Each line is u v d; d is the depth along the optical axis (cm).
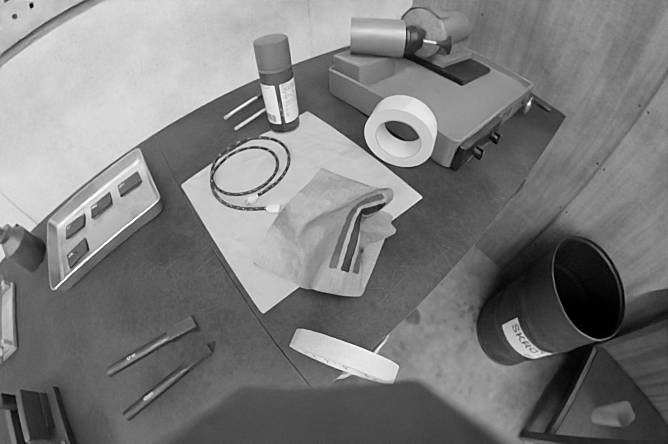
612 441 39.1
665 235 48.0
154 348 31.1
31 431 16.9
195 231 42.9
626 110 45.9
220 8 49.0
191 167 51.4
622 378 73.5
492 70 65.8
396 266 38.8
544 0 47.6
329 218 38.1
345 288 33.7
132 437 24.5
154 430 25.7
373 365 22.0
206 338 33.5
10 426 15.8
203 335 33.7
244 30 57.4
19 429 16.7
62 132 40.8
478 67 62.5
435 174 48.2
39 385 25.8
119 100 47.5
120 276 38.3
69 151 44.6
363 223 40.9
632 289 65.6
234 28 55.3
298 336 25.3
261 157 51.5
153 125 58.4
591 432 64.3
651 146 43.5
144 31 41.2
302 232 41.8
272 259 37.8
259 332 34.1
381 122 43.0
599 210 69.1
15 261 33.6
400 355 111.9
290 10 60.7
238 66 64.1
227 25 53.5
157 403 27.9
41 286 36.4
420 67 63.5
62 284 34.0
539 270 77.1
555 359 101.4
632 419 60.9
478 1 64.0
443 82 59.2
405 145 49.0
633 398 66.4
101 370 29.4
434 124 42.2
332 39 76.8
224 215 44.4
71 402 25.6
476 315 119.2
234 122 58.8
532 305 75.4
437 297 125.7
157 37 44.3
